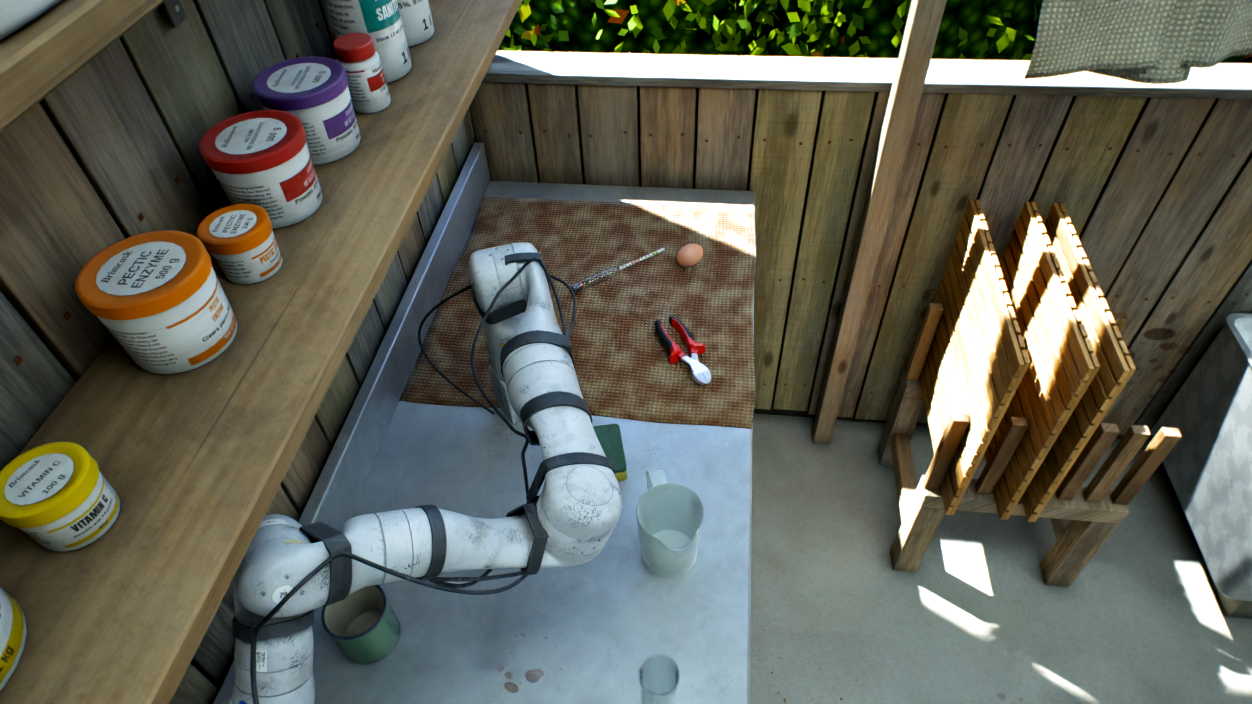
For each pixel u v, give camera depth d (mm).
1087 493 1755
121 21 447
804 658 1898
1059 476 1603
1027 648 1896
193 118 850
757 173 1780
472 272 1116
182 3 823
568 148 1793
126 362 719
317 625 1100
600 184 1855
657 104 1686
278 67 921
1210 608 1949
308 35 1070
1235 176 1659
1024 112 1602
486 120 1766
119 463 640
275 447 645
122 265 676
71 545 579
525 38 2191
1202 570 2018
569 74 1657
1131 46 1125
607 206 1751
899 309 2021
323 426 1182
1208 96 1528
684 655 1051
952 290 1809
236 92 922
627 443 1297
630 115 1714
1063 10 1092
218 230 760
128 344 677
